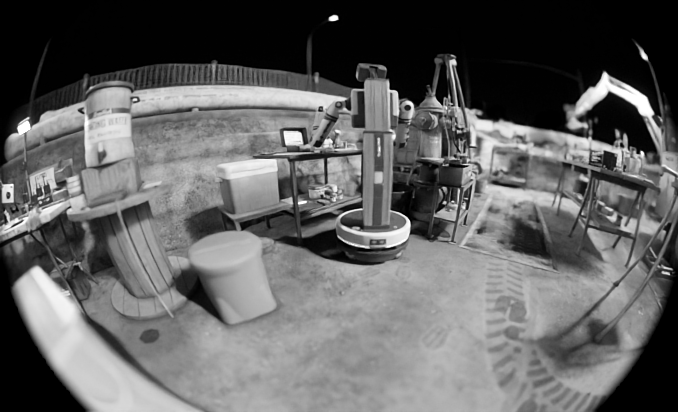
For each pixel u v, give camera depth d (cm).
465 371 50.8
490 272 112.5
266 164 132.3
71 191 42.7
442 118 166.8
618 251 79.1
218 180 126.2
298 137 201.7
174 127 159.3
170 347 55.9
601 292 54.1
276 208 138.3
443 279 113.6
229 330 75.9
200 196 177.2
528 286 90.0
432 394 44.2
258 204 134.9
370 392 49.2
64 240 68.0
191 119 168.5
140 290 75.8
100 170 56.3
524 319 67.3
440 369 55.0
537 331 56.4
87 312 47.4
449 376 50.6
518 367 42.5
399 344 71.6
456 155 136.3
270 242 153.9
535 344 49.8
